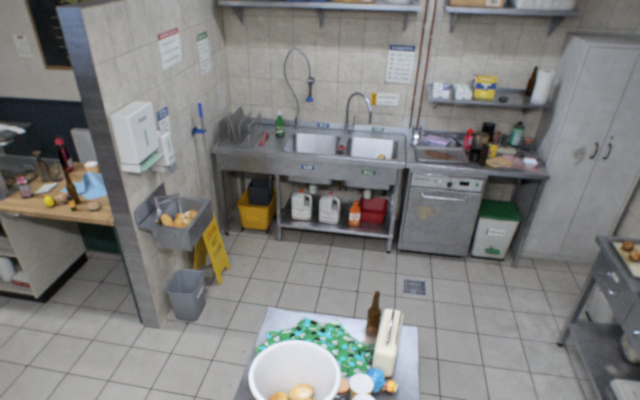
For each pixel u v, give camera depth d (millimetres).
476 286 3612
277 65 3857
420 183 3531
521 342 3105
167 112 2947
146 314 3136
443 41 3503
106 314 3323
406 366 1803
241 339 3125
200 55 3361
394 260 3906
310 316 2044
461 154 3600
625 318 2269
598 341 2788
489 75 3354
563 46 3339
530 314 3338
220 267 3630
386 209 4012
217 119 3863
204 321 3271
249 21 3697
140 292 3018
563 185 3505
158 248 3053
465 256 3958
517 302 3451
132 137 2372
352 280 3675
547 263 3872
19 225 3074
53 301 3437
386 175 3550
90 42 2121
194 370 2894
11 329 3182
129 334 3155
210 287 3594
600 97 3103
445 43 3508
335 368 1451
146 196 2815
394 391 1671
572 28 3284
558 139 3318
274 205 4324
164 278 3193
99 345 3065
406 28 3498
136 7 2464
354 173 3593
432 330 3202
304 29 3651
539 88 3283
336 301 3460
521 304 3431
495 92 3590
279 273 3749
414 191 3580
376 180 3591
